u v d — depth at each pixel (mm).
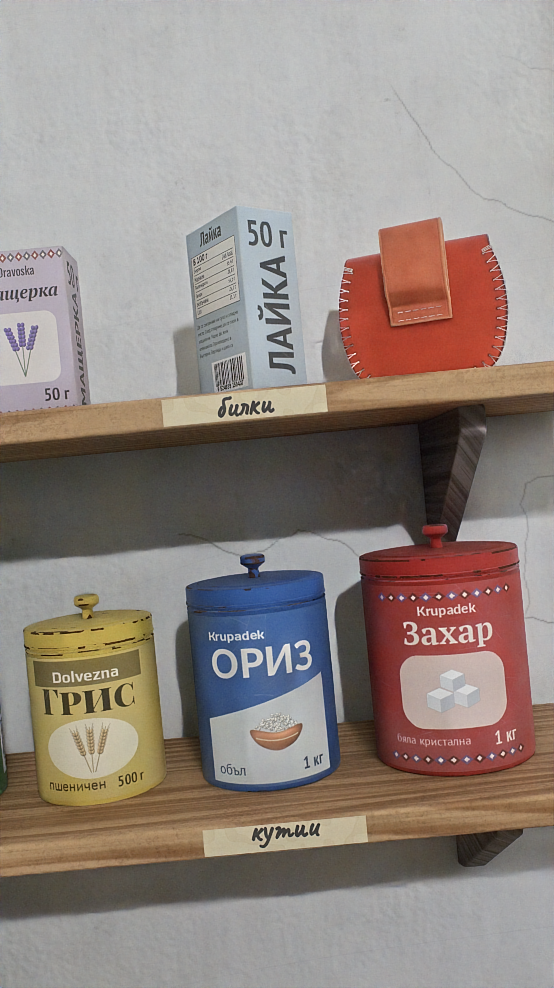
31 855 578
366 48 796
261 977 805
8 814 637
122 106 797
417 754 637
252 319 599
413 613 632
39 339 650
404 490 800
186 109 797
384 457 800
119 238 798
